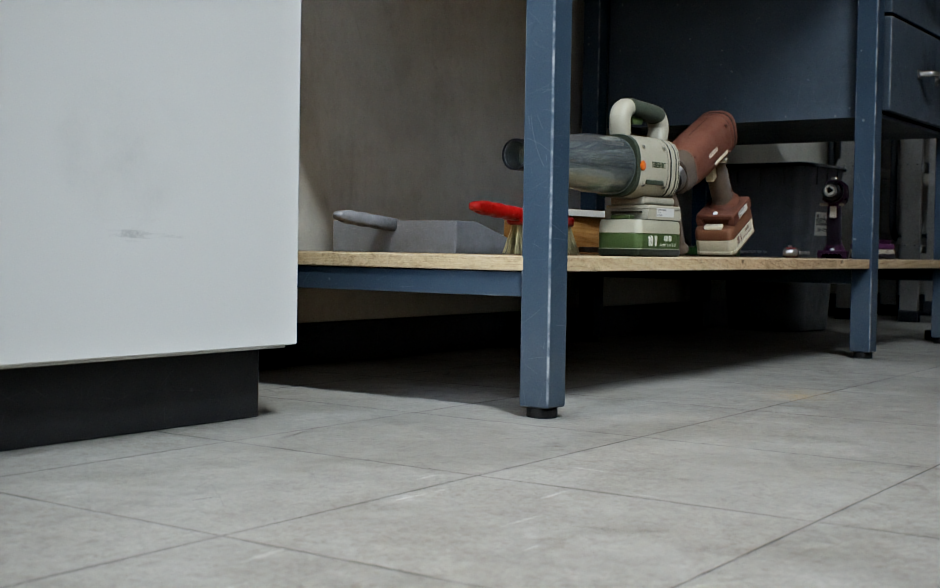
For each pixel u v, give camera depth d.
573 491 1.045
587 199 2.769
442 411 1.544
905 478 1.132
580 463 1.183
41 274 1.166
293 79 1.429
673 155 1.899
